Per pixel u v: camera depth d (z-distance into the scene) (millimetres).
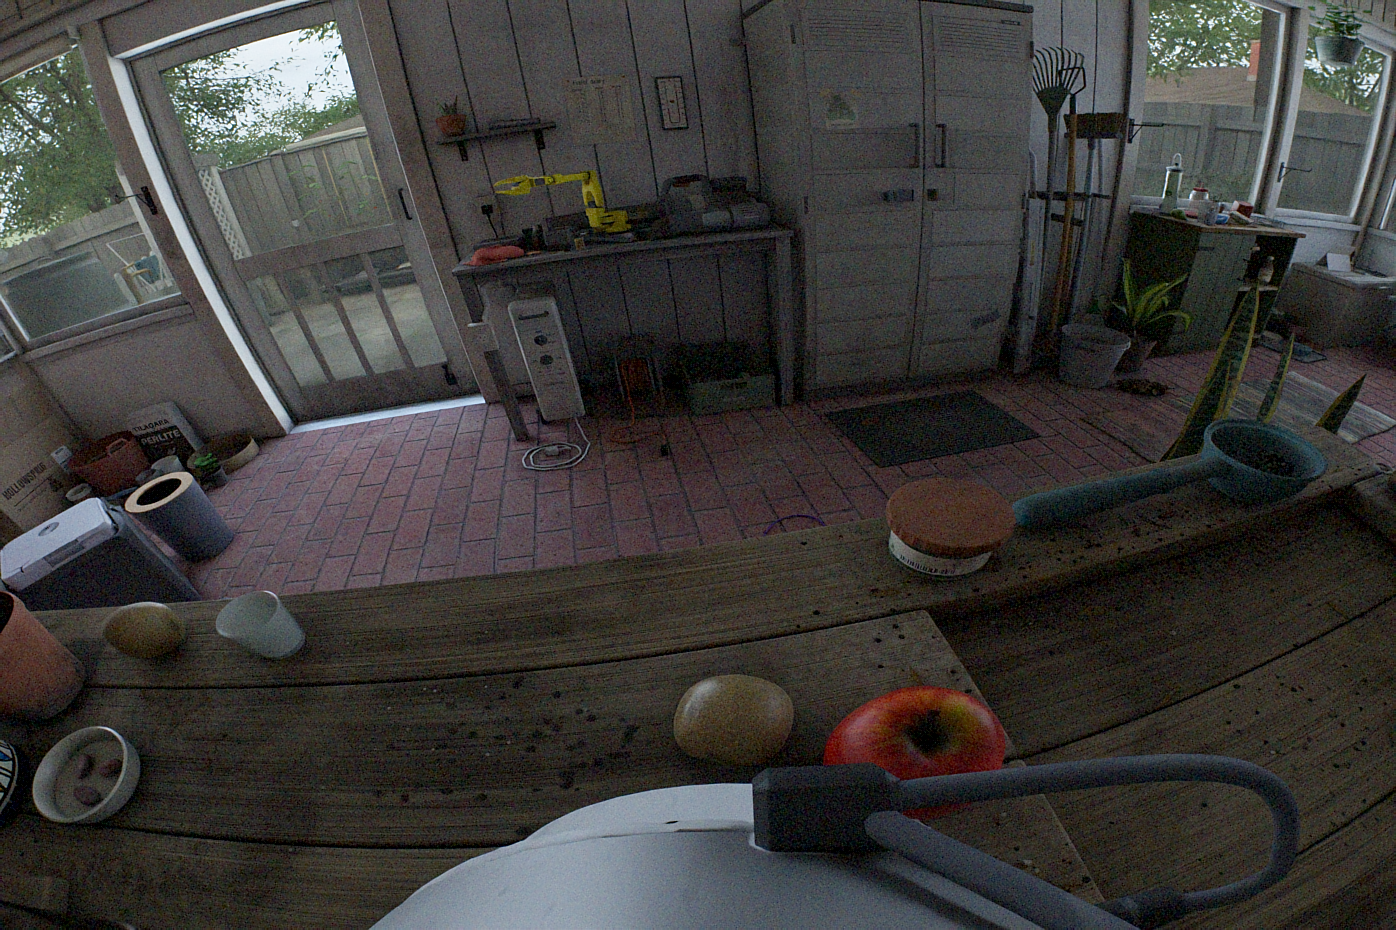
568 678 276
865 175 1573
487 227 1941
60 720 240
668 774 223
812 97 1387
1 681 210
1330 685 208
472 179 1807
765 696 220
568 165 1824
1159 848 165
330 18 1360
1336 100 1713
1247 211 1924
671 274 2173
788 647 281
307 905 161
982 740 169
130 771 204
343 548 1634
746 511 1628
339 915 159
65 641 303
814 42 1267
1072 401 1991
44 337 1863
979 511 298
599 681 273
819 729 235
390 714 259
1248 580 291
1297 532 316
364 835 196
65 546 1070
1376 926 91
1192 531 307
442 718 256
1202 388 745
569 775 225
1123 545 308
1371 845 125
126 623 269
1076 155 1934
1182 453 747
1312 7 1152
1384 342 2300
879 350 2034
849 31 1245
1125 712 235
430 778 225
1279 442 329
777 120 1568
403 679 281
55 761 203
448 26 1408
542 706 261
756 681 229
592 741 241
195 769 221
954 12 1205
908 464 1745
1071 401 1992
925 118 1452
